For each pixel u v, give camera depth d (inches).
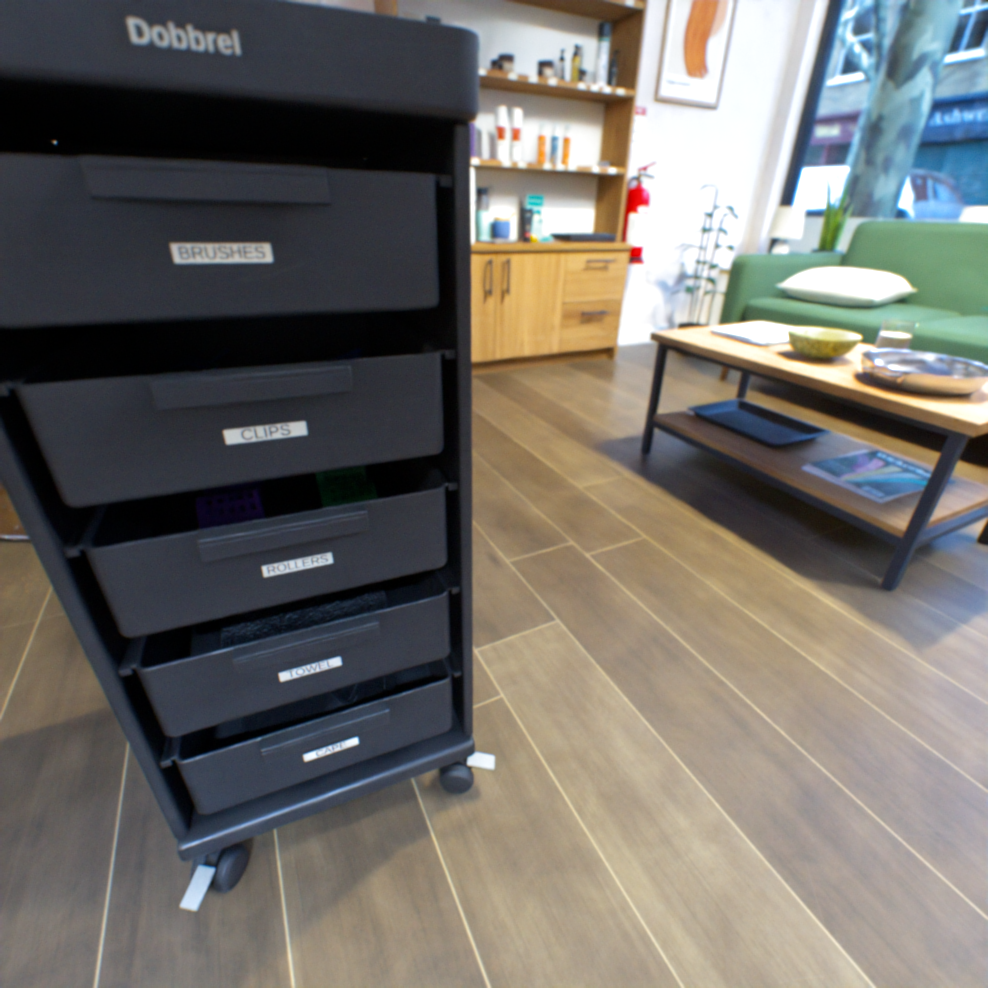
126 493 15.90
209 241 13.94
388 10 77.60
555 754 32.05
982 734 33.91
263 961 22.98
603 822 28.52
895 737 33.58
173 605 18.08
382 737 25.20
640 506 59.53
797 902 25.37
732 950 23.66
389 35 13.00
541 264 100.32
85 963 22.80
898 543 45.31
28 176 12.07
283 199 13.65
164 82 11.83
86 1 10.83
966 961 23.48
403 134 17.87
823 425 84.09
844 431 81.90
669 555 51.06
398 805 29.11
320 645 20.53
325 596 26.54
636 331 133.65
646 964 23.15
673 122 113.99
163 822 28.07
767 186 130.45
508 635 40.97
